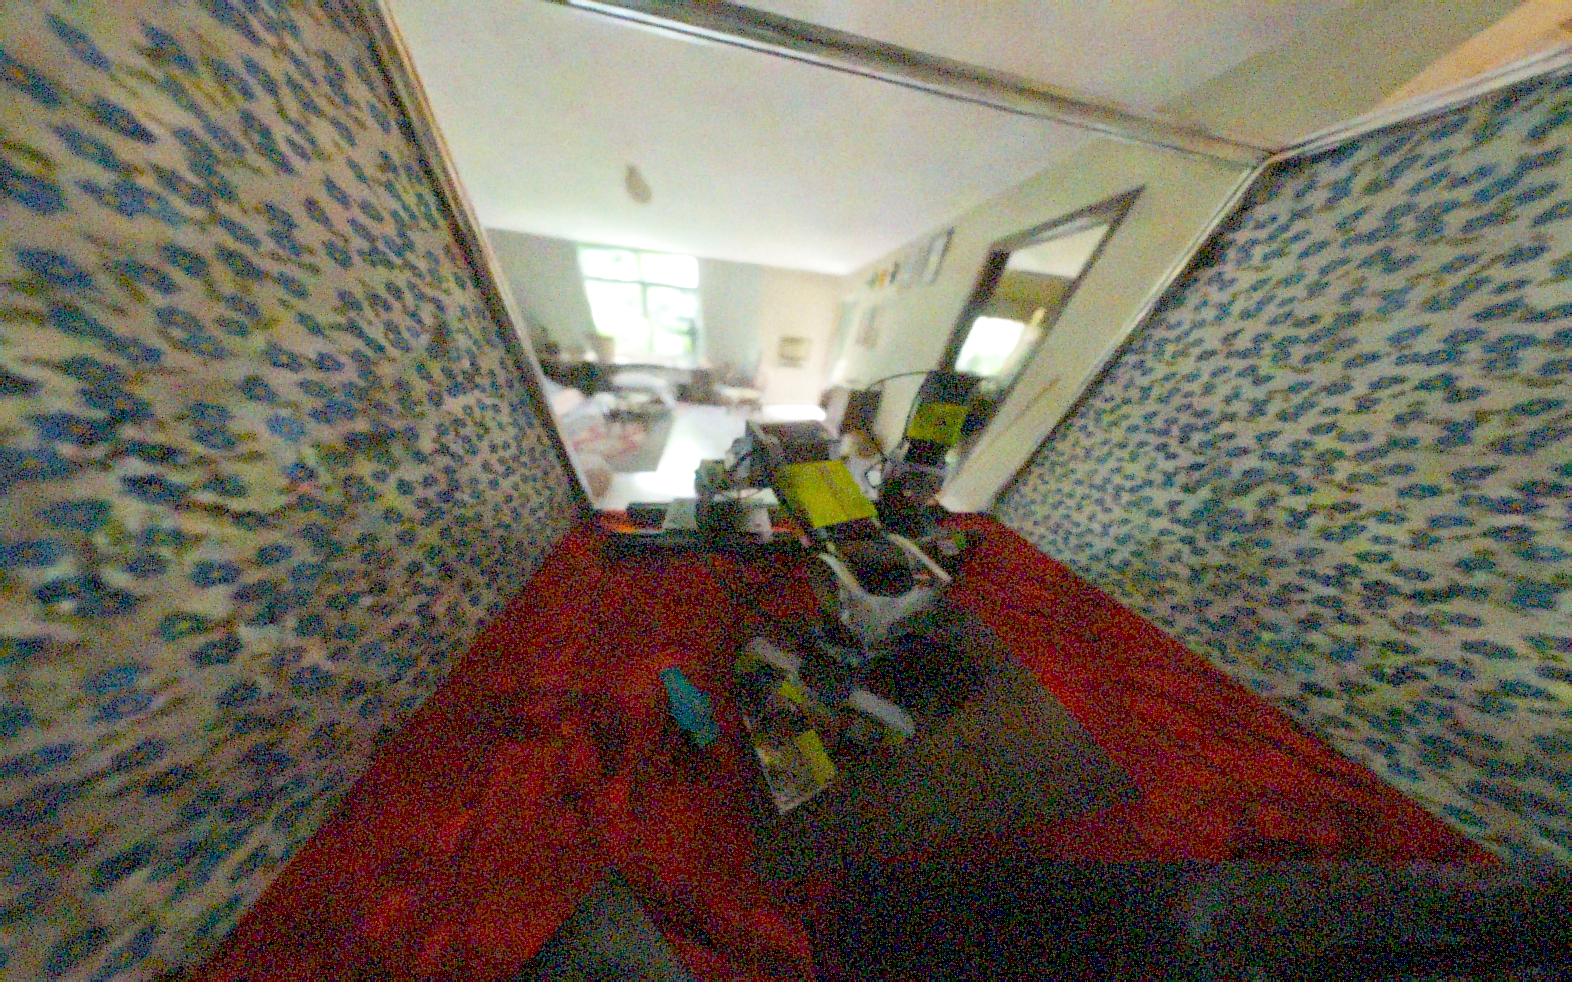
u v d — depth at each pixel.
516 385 0.452
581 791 0.267
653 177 2.257
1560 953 0.104
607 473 2.186
